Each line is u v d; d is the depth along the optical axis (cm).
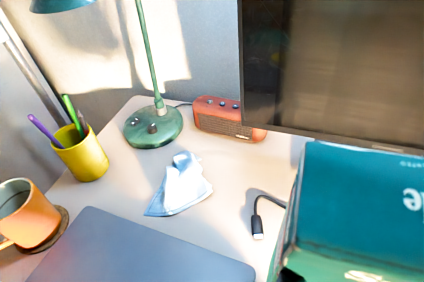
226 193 49.0
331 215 7.8
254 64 39.7
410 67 32.2
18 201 45.4
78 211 49.3
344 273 8.6
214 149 57.0
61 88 91.2
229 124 55.7
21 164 84.9
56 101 92.9
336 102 39.1
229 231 43.7
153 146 58.4
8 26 74.1
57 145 49.4
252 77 41.4
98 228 43.7
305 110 42.1
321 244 7.4
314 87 38.7
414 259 6.8
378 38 31.3
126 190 51.7
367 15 30.0
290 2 32.0
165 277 37.2
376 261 7.0
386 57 32.4
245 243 42.0
